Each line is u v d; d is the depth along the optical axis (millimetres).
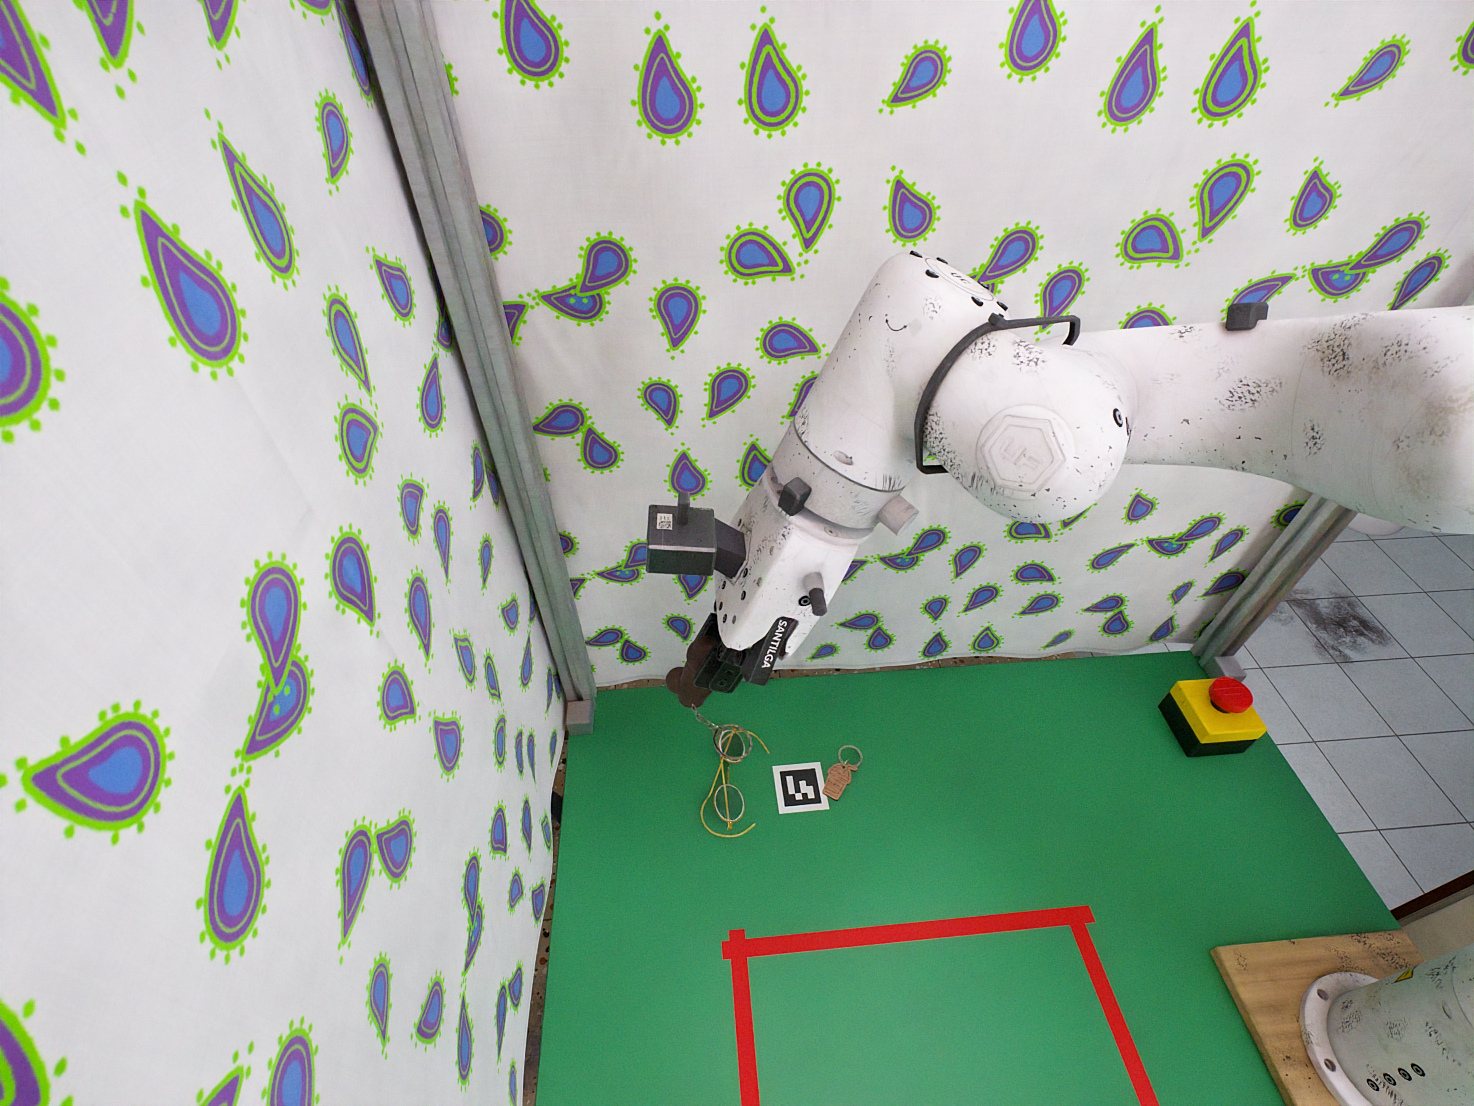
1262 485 707
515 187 451
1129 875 703
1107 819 743
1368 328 282
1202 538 747
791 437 390
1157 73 437
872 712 832
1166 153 473
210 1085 219
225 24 264
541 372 546
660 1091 581
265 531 267
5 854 162
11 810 164
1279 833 733
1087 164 470
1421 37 433
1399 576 1935
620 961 648
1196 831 734
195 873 224
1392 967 634
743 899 686
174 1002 208
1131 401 335
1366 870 1385
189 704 227
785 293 519
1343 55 435
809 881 698
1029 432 296
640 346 538
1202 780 774
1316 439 310
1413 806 1476
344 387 335
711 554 420
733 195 464
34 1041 163
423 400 437
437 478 461
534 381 550
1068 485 296
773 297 520
